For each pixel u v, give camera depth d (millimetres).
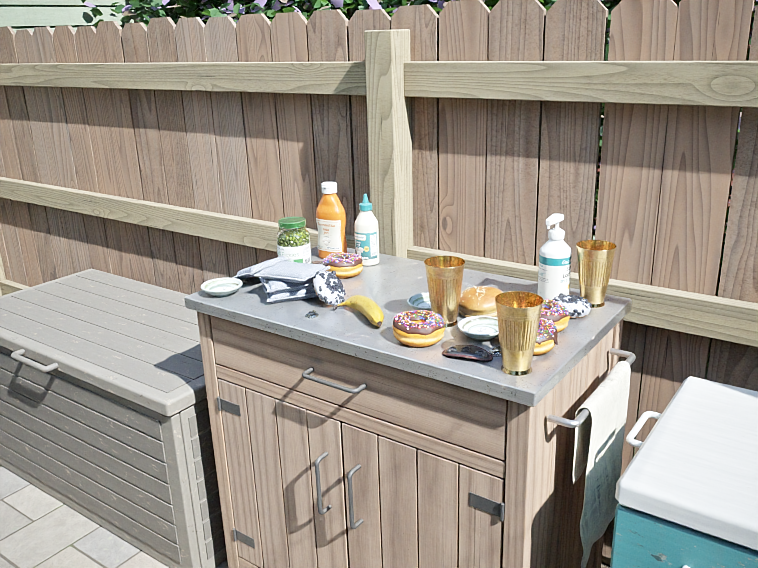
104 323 2286
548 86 1665
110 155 2809
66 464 2242
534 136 1760
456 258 1475
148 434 1896
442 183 1956
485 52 1774
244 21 2204
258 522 1815
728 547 1078
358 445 1513
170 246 2748
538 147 1764
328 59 2059
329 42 2039
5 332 2247
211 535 2002
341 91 2016
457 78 1795
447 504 1412
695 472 1169
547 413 1321
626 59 1584
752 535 1045
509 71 1710
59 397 2137
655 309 1668
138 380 1896
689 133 1552
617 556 1196
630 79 1554
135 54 2546
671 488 1130
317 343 1465
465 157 1891
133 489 2032
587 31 1615
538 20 1672
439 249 2024
